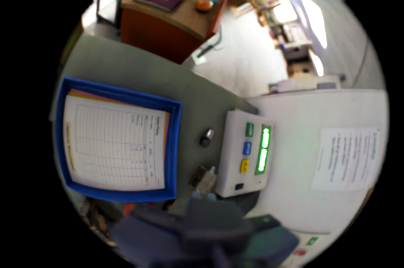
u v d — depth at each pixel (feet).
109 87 0.275
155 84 0.517
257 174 0.891
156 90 0.524
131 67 0.404
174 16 0.641
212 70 4.653
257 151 0.908
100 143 0.273
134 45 0.919
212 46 3.324
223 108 0.903
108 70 0.303
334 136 0.603
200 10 0.798
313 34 8.182
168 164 0.549
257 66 8.259
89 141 0.221
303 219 0.513
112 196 0.234
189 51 1.169
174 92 0.603
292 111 1.037
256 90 7.763
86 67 0.179
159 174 0.492
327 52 6.018
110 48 0.276
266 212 0.893
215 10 1.018
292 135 0.987
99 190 0.195
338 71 4.785
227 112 0.929
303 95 0.954
